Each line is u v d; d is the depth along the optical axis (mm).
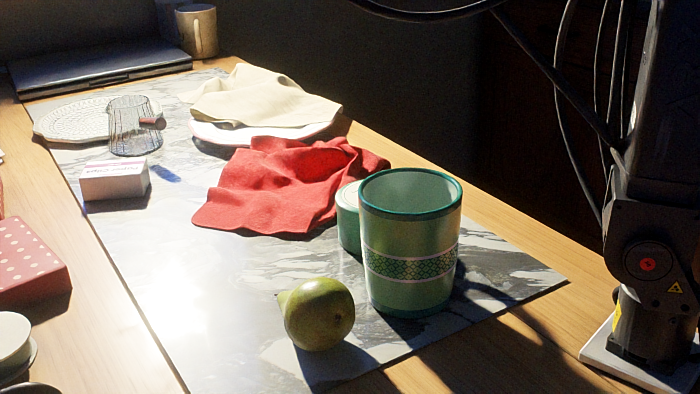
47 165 941
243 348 578
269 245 726
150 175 892
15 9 1391
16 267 655
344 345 577
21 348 562
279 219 767
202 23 1348
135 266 698
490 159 2184
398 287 586
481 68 2137
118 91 1212
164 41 1426
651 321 506
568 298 628
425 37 1977
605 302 620
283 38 1741
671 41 419
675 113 437
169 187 859
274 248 720
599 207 563
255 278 671
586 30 1714
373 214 564
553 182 1970
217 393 531
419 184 628
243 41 1687
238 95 1066
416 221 551
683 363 526
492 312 610
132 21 1527
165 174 893
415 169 624
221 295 648
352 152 839
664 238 472
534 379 535
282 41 1743
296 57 1781
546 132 1941
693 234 464
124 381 550
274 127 1006
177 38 1490
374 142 969
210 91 1140
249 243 731
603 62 1696
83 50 1390
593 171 1829
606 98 1727
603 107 1743
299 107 1059
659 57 426
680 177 455
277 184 841
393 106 2010
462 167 2257
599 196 1834
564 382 531
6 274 645
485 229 739
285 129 998
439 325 596
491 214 773
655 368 522
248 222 754
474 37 2075
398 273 578
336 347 575
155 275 682
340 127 1025
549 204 2008
